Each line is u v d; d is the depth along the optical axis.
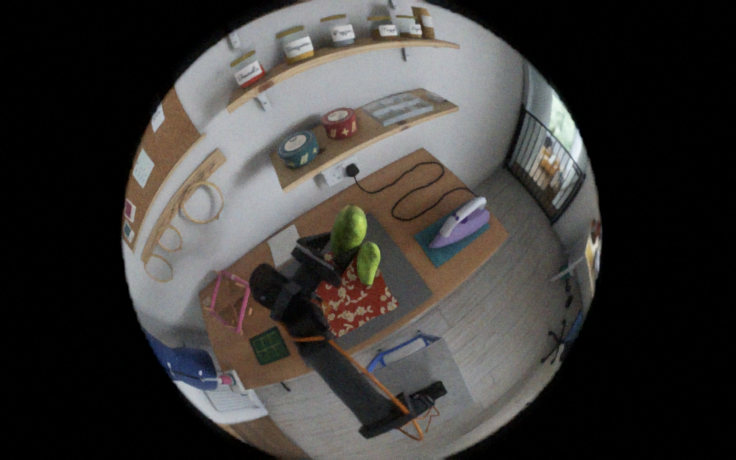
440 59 0.520
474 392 0.994
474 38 0.382
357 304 0.671
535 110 1.241
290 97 0.461
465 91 0.729
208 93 0.278
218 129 0.397
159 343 0.321
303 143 0.481
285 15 0.173
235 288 0.794
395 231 0.779
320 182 0.812
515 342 1.098
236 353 0.647
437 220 0.766
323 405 1.181
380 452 0.799
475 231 0.700
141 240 0.356
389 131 0.517
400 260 0.713
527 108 1.002
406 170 0.899
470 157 1.302
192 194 0.465
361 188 0.858
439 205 0.792
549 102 1.254
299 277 0.376
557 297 1.096
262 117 0.464
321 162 0.503
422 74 0.576
